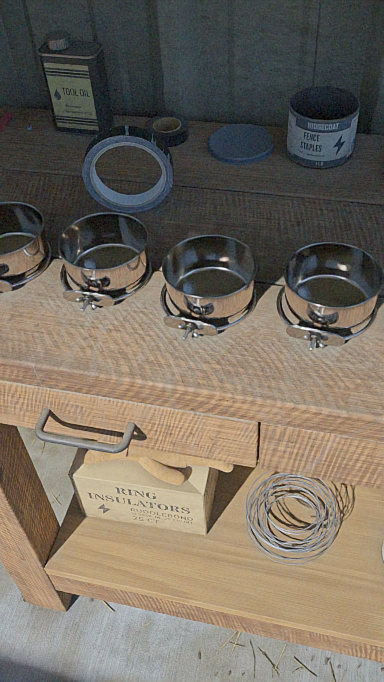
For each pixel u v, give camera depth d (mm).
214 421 676
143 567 1174
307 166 882
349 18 865
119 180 893
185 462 1122
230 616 1144
